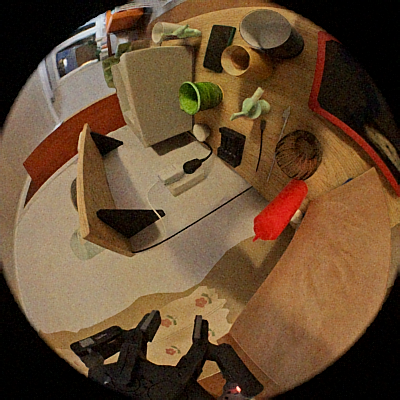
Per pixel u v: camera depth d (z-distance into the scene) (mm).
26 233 255
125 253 265
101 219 214
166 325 215
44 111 744
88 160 283
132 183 432
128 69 180
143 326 75
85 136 316
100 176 356
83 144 280
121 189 418
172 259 310
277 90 170
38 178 439
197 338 68
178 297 259
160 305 244
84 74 1005
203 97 251
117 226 262
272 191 347
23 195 387
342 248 80
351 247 68
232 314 235
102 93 1679
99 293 234
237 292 266
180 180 385
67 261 261
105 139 473
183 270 296
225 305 249
